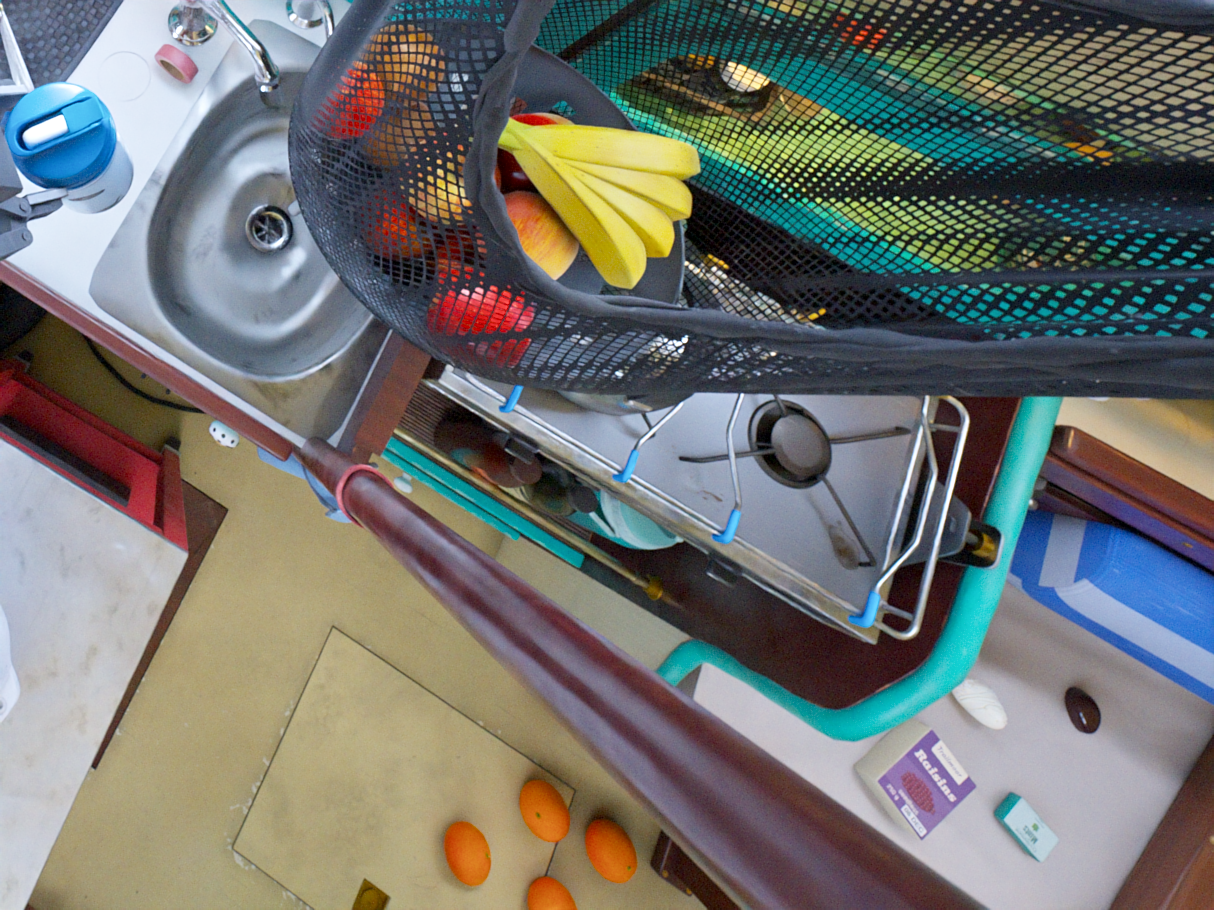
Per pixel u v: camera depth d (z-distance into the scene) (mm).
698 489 783
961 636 713
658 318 386
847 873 159
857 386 374
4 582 830
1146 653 791
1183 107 310
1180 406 802
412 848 1369
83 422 1387
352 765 1407
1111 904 923
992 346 280
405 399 719
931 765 935
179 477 1265
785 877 169
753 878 175
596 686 248
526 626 297
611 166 551
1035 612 1016
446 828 1378
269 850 1369
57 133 493
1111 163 334
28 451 898
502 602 320
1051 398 753
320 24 912
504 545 1504
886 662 758
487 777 1401
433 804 1389
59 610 822
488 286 459
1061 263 714
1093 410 801
